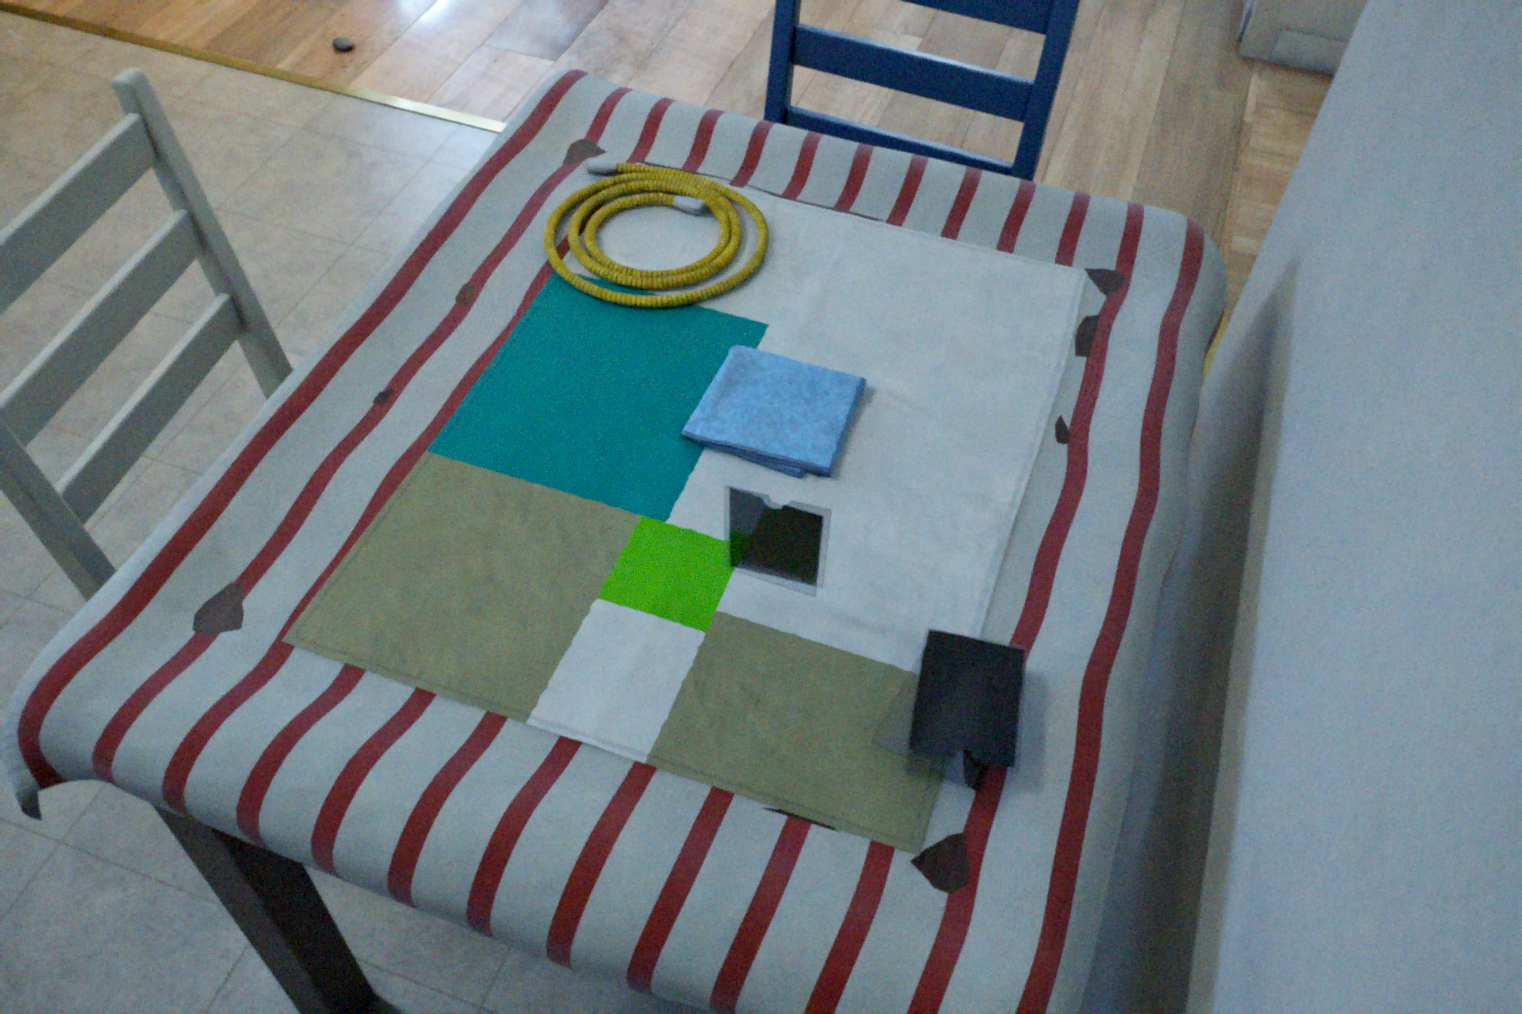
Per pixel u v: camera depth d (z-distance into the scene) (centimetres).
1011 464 110.4
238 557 100.9
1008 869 85.6
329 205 252.3
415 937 157.6
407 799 86.2
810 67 163.3
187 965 154.3
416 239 126.1
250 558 101.0
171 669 93.2
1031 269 127.9
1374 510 78.7
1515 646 52.7
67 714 89.8
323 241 244.9
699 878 83.4
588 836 85.0
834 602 100.1
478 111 275.5
